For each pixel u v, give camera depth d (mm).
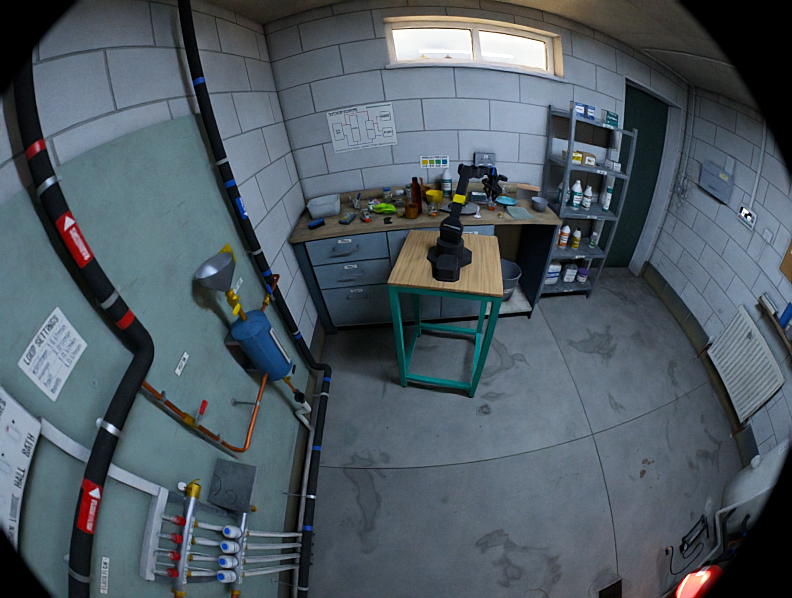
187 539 377
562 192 1364
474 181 1658
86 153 254
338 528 1086
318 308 1922
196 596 319
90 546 123
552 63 990
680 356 1277
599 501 867
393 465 1332
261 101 1060
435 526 1041
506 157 1501
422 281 1076
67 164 212
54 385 216
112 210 375
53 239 222
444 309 1867
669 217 1443
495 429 1381
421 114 1355
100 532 187
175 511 434
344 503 1193
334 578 866
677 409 1007
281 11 750
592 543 703
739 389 565
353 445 1449
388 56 1081
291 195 1555
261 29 853
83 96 178
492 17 791
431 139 1473
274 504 940
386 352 1926
